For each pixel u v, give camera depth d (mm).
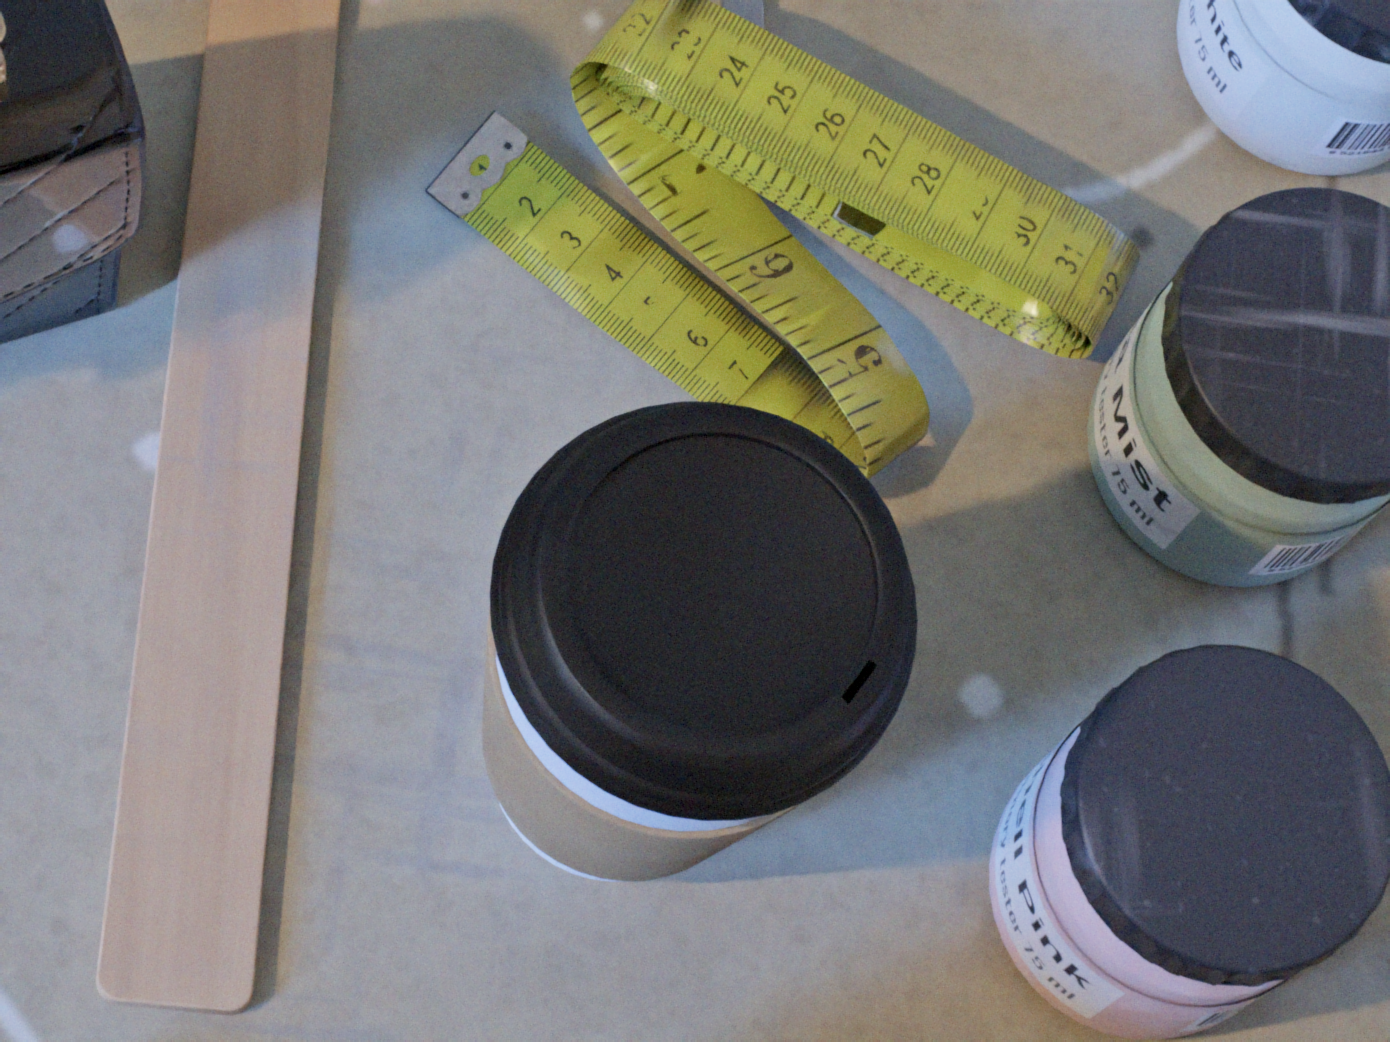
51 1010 617
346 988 627
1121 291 673
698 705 543
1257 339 630
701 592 550
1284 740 607
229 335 657
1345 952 662
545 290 677
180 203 669
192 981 618
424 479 660
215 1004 617
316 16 681
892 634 549
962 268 676
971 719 664
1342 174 715
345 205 675
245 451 651
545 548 547
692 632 547
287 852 633
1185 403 632
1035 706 667
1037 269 664
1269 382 628
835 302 672
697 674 545
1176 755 602
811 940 645
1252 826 601
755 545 554
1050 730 666
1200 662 609
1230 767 603
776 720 544
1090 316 666
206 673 636
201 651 637
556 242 678
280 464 651
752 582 551
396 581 653
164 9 681
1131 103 712
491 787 643
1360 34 658
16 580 640
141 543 647
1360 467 626
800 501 557
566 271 676
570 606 546
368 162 679
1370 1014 659
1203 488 645
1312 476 624
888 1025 642
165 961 618
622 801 556
